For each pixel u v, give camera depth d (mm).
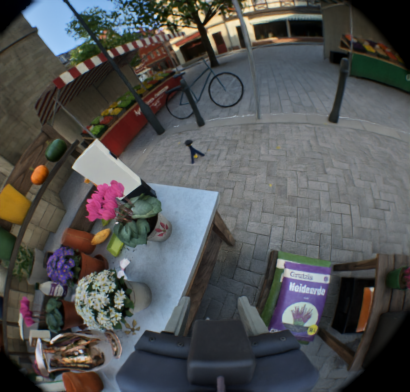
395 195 454
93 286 195
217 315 803
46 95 1842
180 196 463
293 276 533
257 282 832
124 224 350
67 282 281
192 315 679
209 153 1826
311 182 1019
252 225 1087
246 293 820
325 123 1233
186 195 454
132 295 244
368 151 782
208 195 416
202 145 2005
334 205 820
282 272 641
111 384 140
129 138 3373
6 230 215
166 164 2123
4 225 232
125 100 3319
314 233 815
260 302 662
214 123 2225
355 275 481
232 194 1340
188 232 376
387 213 477
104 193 249
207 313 838
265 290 692
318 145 1153
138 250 413
